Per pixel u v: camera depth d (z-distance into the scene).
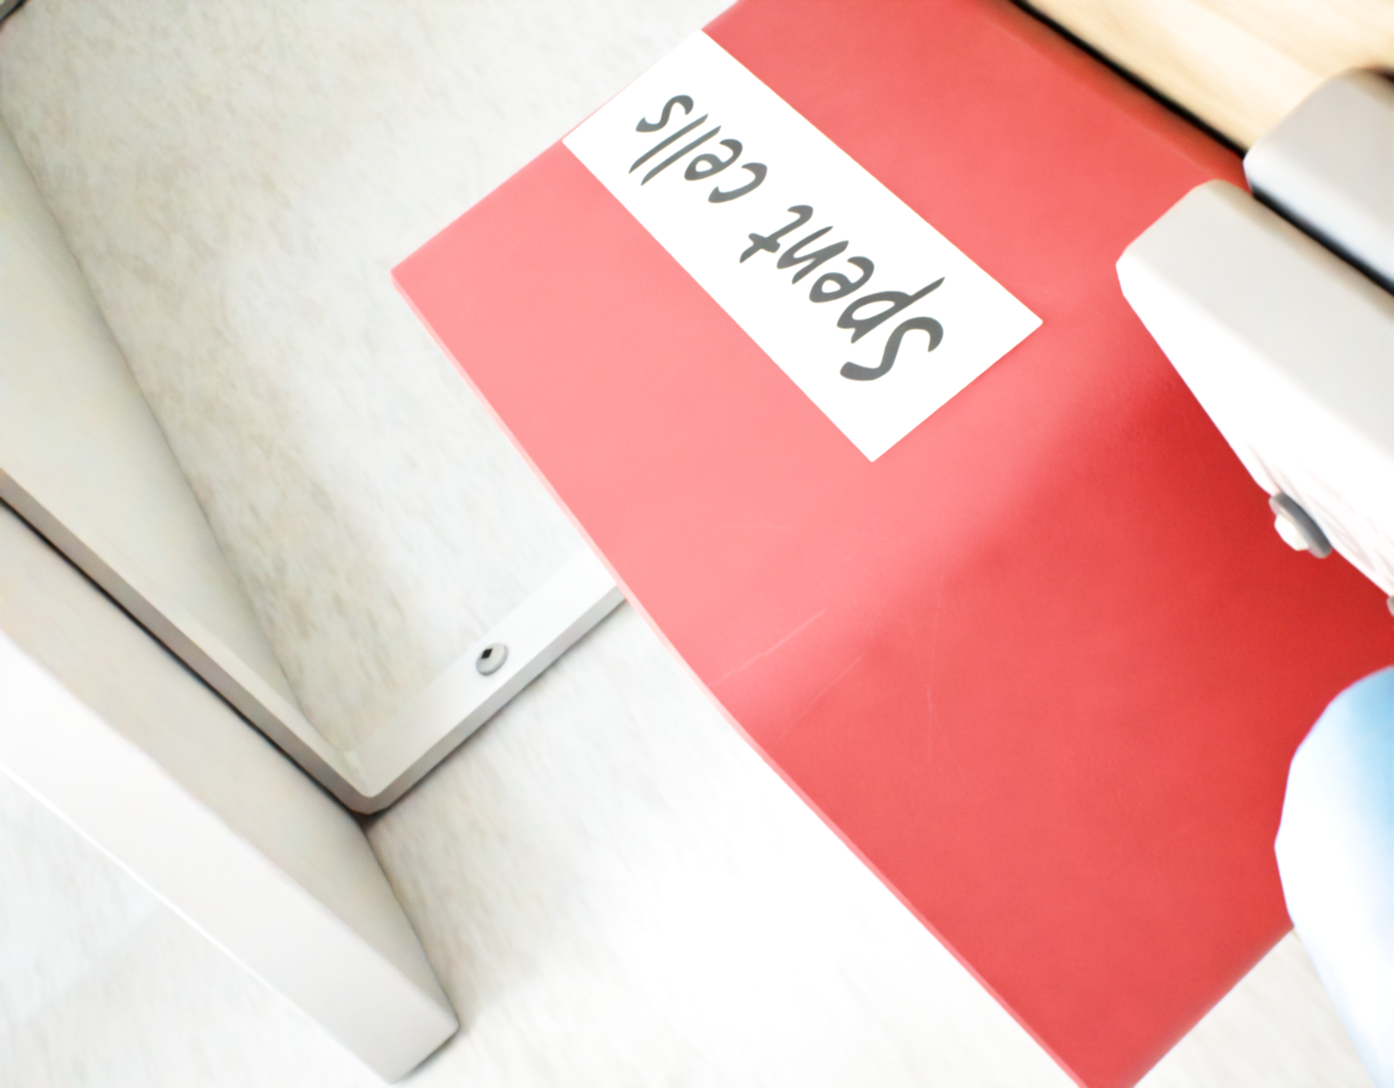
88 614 0.537
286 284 0.785
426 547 0.662
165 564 0.635
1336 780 0.099
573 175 0.398
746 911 0.524
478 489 0.664
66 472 0.618
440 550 0.658
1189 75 0.327
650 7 0.765
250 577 0.698
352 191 0.797
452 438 0.685
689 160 0.384
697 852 0.541
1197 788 0.350
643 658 0.589
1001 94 0.357
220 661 0.578
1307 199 0.254
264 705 0.583
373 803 0.602
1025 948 0.350
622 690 0.586
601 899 0.549
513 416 0.367
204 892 0.512
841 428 0.330
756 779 0.545
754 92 0.386
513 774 0.589
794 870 0.523
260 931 0.519
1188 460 0.327
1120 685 0.338
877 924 0.502
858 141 0.367
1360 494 0.236
